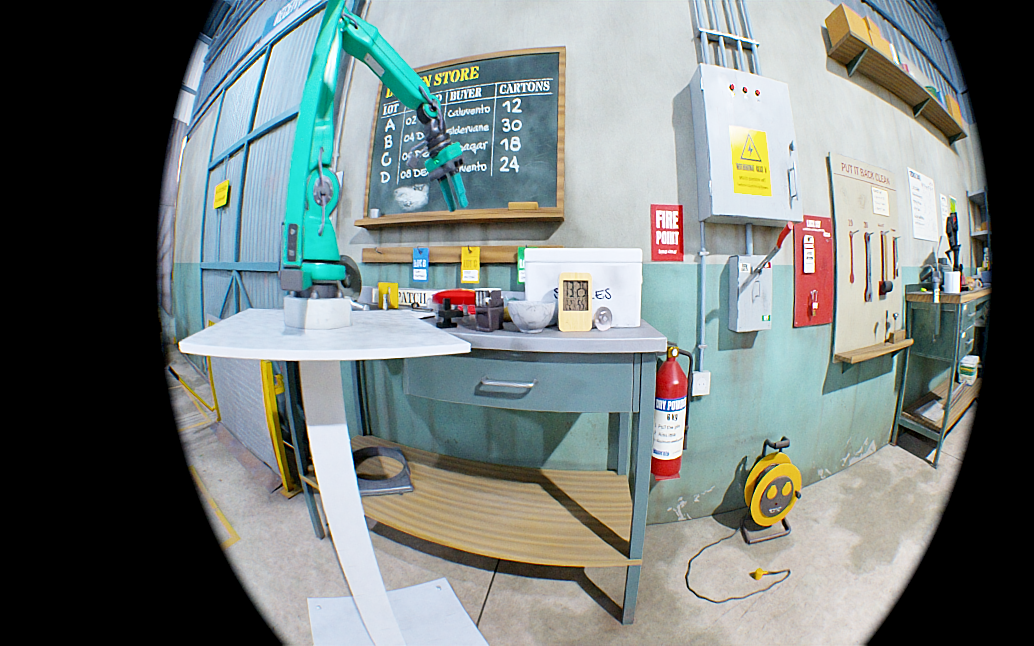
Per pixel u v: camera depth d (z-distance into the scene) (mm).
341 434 513
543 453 1434
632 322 984
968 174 1273
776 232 1409
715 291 1418
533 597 957
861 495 1032
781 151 1237
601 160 1453
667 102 1446
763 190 1238
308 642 362
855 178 1349
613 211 1445
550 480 1308
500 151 1451
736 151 1247
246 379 1103
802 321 1376
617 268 988
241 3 1897
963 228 1283
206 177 1538
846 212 1350
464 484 1208
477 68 1467
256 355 269
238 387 1106
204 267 1507
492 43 1491
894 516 718
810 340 1386
